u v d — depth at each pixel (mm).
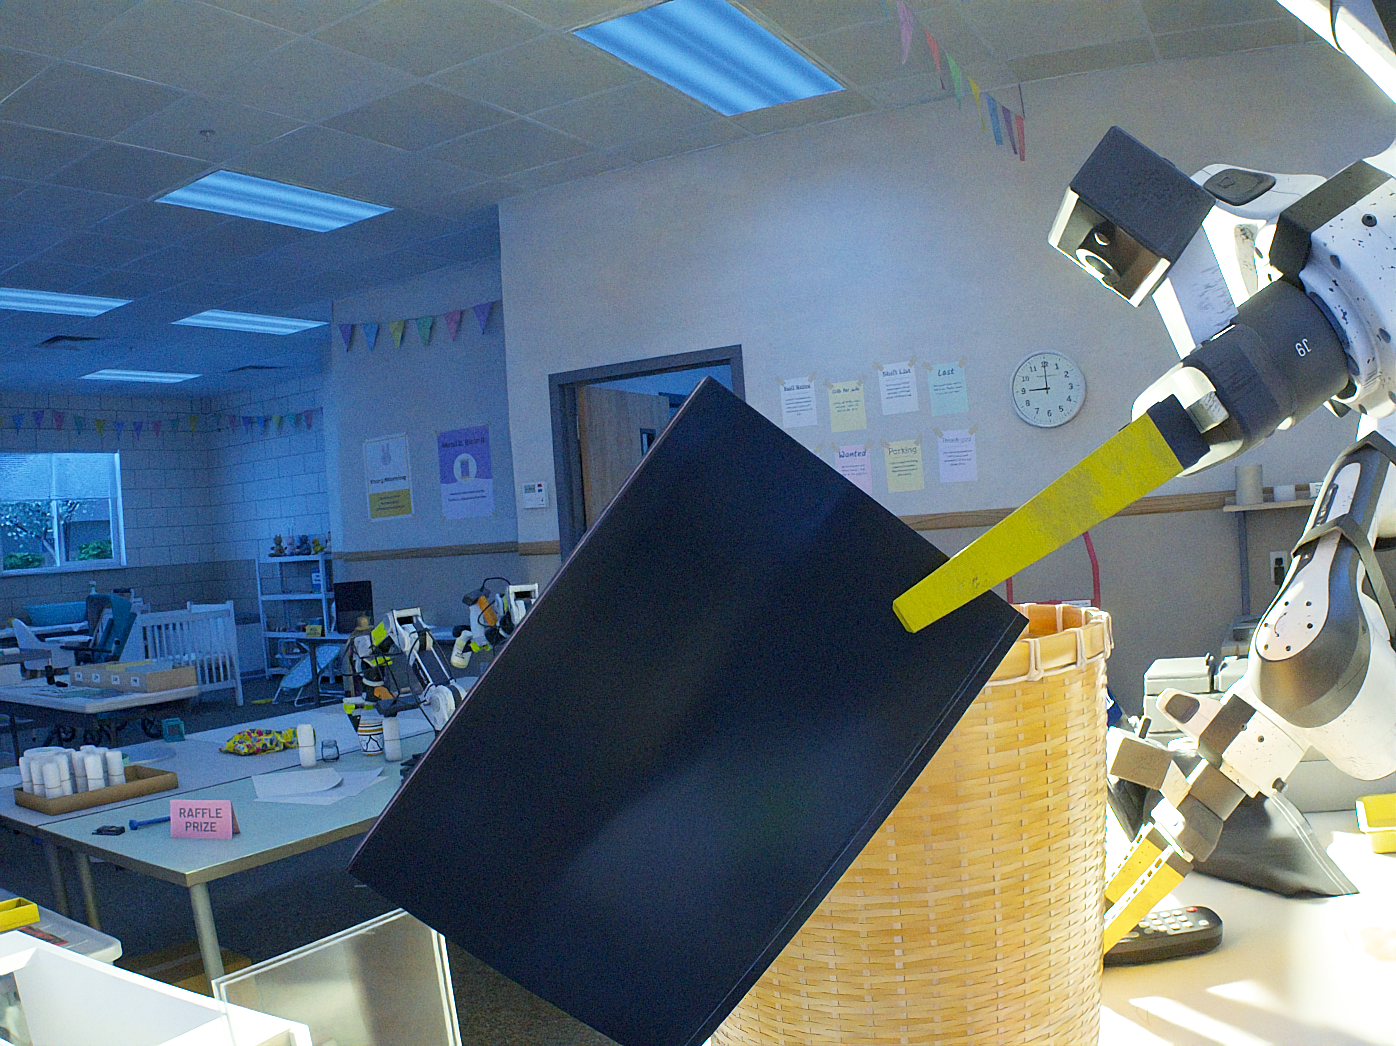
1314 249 362
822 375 4931
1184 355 401
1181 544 4210
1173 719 891
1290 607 744
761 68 4194
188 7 3078
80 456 10473
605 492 5794
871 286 4813
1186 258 385
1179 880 812
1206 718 862
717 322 5169
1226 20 3691
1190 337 386
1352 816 1114
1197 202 367
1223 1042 677
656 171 5307
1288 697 719
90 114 3744
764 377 5064
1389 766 736
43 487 9981
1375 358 361
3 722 5008
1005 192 4515
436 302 7274
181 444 11534
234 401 11607
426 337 7274
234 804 2384
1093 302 4357
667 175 5279
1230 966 802
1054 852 562
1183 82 4124
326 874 4251
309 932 3551
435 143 4737
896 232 4751
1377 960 740
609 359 5449
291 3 3198
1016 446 4530
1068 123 4370
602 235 5457
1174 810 860
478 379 7111
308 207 5412
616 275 5423
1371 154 3765
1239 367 337
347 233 6010
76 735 7684
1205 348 348
